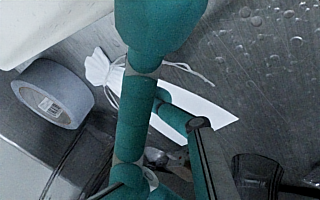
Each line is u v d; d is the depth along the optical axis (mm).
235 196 71
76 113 295
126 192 87
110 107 331
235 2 142
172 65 210
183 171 336
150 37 53
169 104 156
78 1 181
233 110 226
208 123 114
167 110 148
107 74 257
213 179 77
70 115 295
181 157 337
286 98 186
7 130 342
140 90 82
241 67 180
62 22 179
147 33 52
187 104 247
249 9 142
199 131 108
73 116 294
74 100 289
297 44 147
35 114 378
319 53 146
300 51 150
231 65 183
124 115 88
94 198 74
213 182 76
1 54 268
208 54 184
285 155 251
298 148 232
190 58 195
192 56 192
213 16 156
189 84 222
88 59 253
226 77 195
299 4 128
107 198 78
